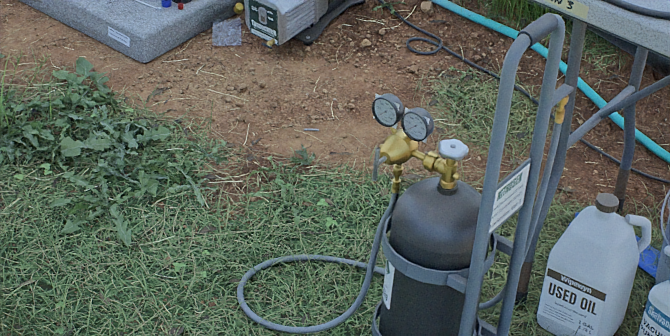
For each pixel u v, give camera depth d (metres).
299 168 3.115
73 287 2.727
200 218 2.930
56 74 3.332
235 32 3.543
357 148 3.187
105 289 2.721
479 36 3.502
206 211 2.926
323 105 3.319
